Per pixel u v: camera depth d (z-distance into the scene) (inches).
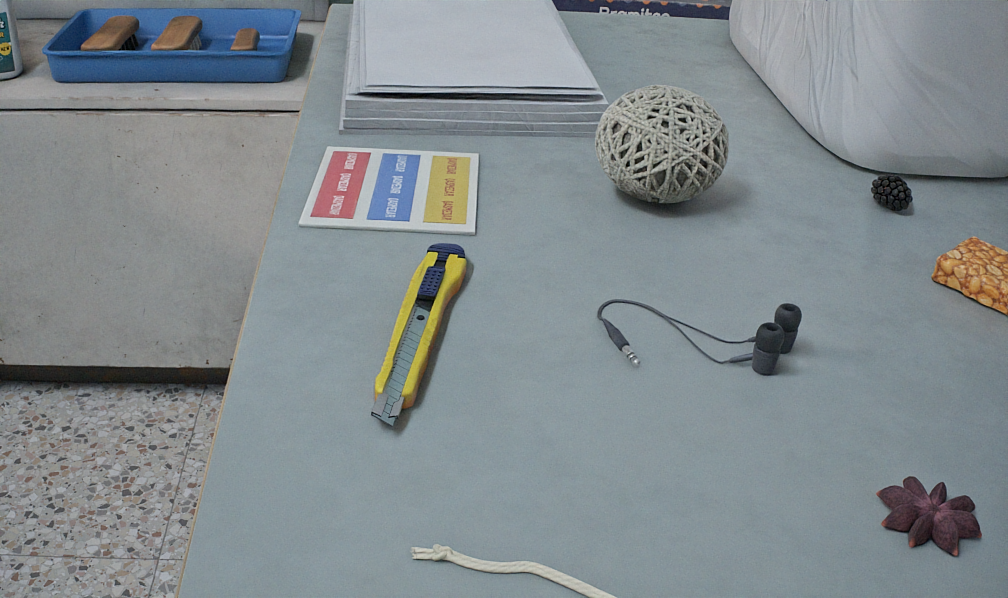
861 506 14.44
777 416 16.19
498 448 15.13
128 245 58.06
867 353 17.92
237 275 59.66
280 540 13.23
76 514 55.18
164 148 55.18
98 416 62.63
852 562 13.47
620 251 20.57
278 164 56.24
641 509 14.18
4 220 56.57
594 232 21.20
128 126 54.33
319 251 19.83
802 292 19.63
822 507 14.39
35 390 64.35
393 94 25.13
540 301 18.75
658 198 22.14
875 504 14.49
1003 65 23.23
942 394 16.95
